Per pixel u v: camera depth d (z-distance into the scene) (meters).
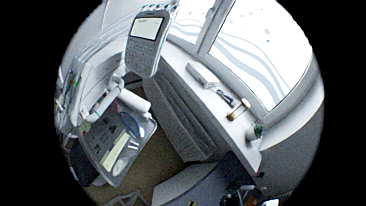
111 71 0.173
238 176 0.391
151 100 1.095
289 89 0.256
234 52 0.490
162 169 0.856
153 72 0.183
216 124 0.398
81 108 0.086
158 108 0.922
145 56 0.162
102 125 0.221
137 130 0.306
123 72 0.230
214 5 0.336
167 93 0.765
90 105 0.123
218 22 0.427
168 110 0.696
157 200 0.297
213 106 0.427
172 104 0.728
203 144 0.579
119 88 0.172
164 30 0.118
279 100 0.339
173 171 0.883
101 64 0.120
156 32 0.123
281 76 0.284
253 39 0.333
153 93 0.922
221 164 0.430
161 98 0.758
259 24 0.228
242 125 0.420
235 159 0.473
